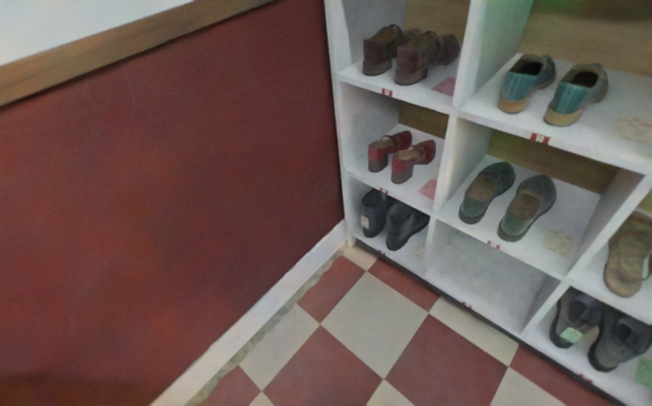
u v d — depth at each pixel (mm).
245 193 899
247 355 1190
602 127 623
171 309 874
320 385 1097
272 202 1002
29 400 680
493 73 798
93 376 775
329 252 1417
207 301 969
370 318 1241
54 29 471
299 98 901
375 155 1063
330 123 1054
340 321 1245
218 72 688
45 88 483
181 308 900
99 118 560
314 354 1169
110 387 829
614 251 770
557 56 827
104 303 716
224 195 845
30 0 441
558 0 762
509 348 1118
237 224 927
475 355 1114
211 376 1133
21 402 669
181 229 788
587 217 901
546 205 898
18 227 538
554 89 734
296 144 972
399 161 1002
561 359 971
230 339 1125
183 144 698
